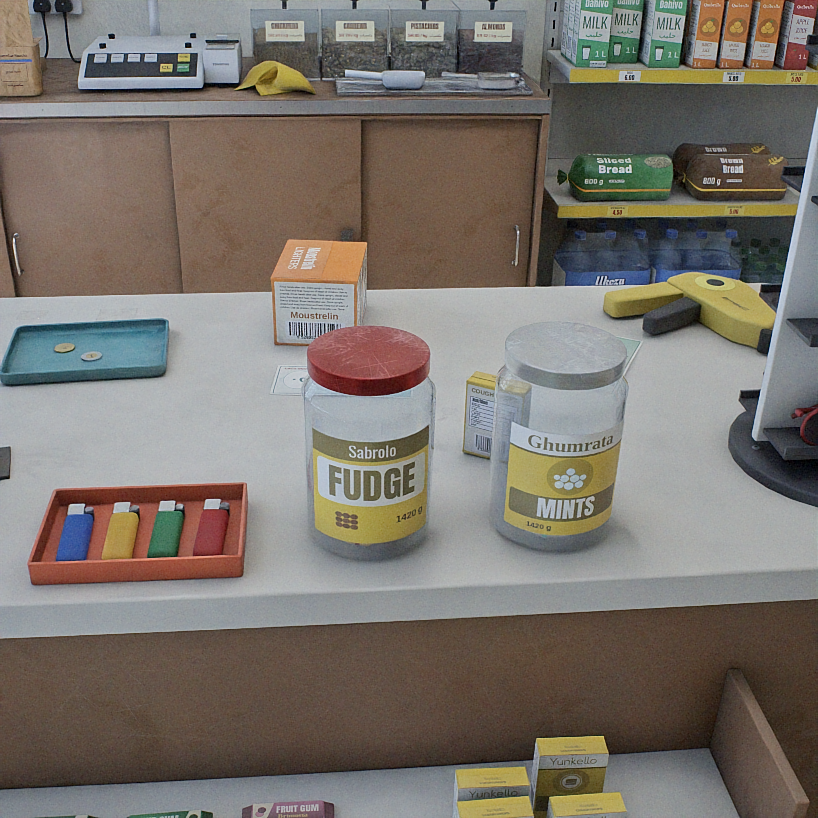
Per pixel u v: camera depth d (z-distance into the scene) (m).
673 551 0.883
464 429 1.005
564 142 3.207
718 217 3.376
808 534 0.907
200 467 0.986
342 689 0.897
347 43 2.738
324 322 1.206
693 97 3.175
